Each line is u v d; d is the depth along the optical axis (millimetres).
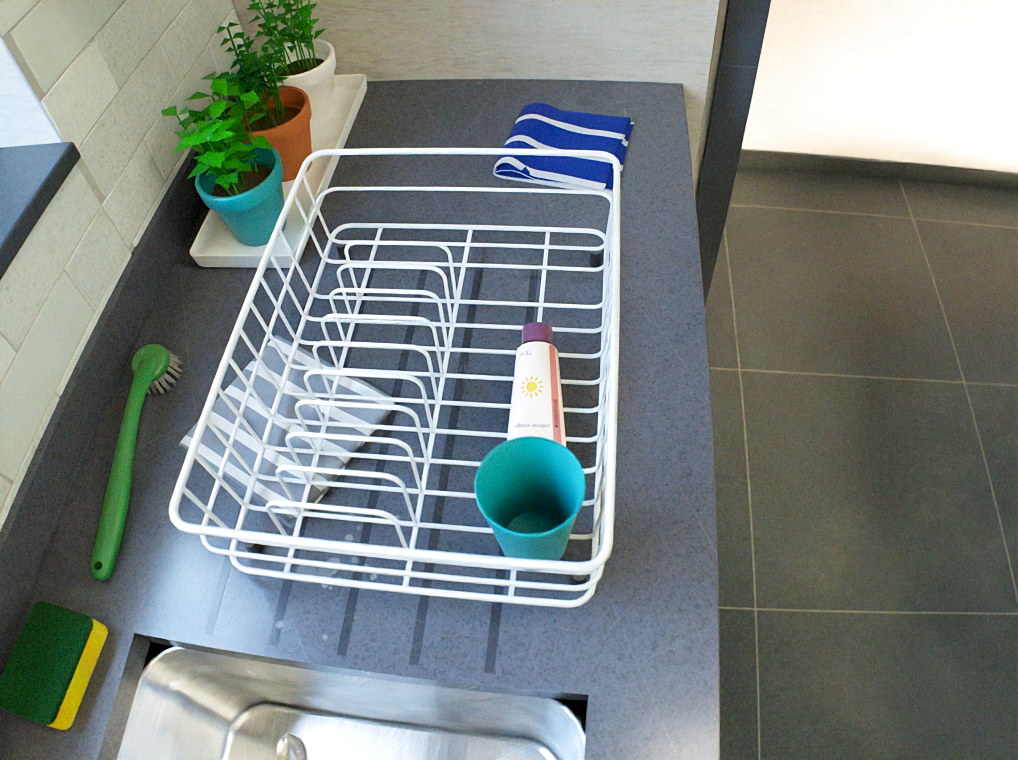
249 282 799
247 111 798
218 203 746
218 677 663
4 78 568
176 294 799
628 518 609
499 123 928
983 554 1451
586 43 927
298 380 705
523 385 637
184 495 651
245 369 717
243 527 629
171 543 624
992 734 1241
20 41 553
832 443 1643
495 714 634
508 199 842
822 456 1626
